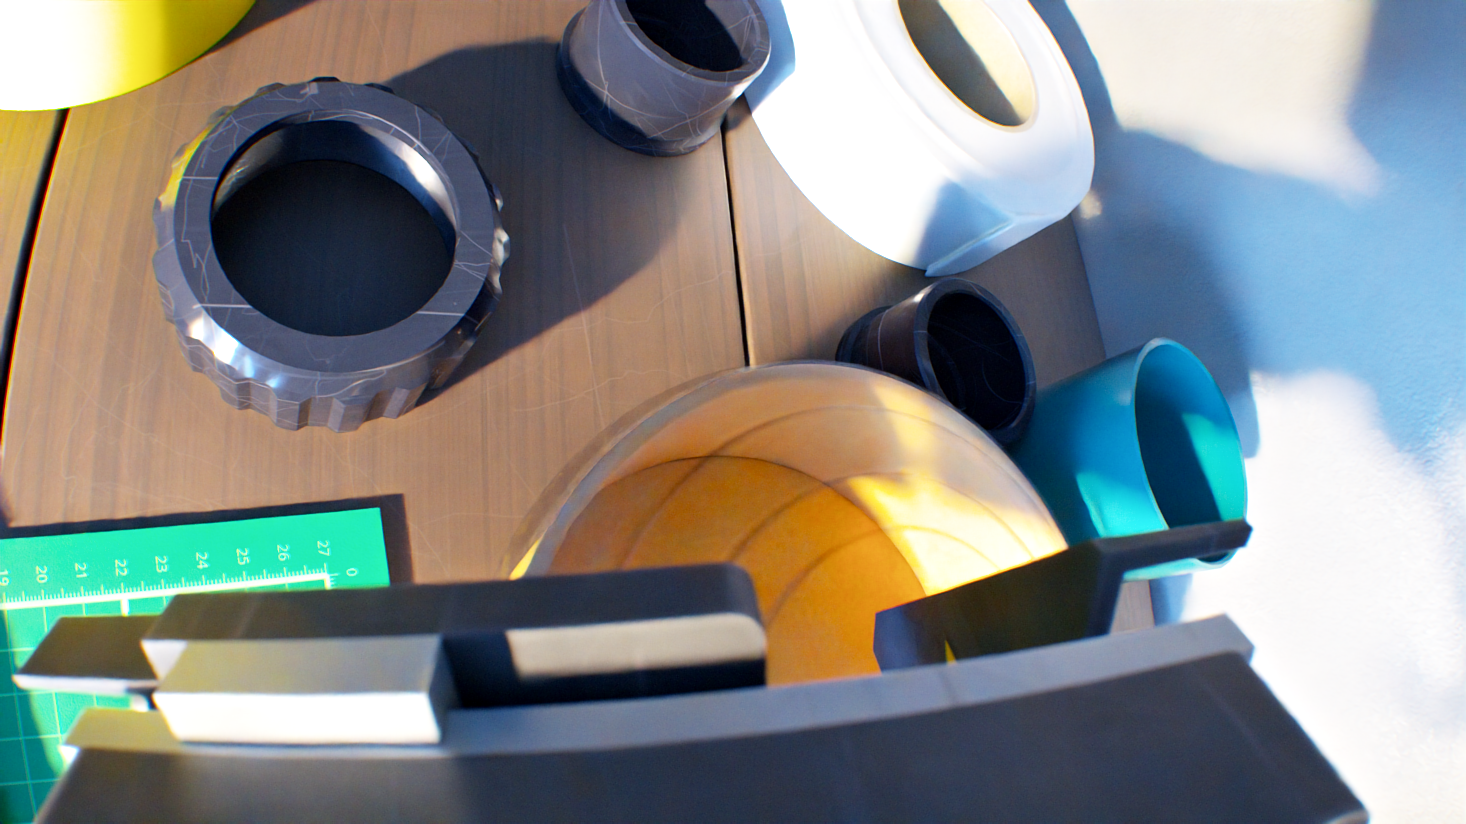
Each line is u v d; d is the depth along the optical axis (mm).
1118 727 53
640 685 63
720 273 273
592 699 63
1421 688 255
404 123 193
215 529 172
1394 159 274
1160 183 381
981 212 282
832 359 289
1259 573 328
